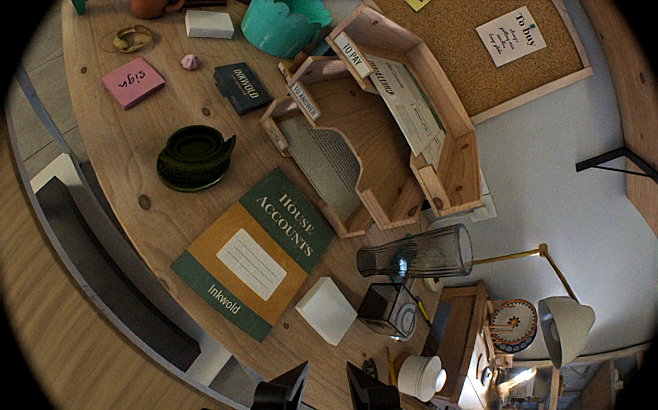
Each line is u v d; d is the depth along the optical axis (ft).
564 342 0.517
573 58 0.638
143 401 0.333
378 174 1.110
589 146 0.859
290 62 1.296
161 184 0.690
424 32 1.204
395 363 1.262
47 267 0.252
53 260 0.275
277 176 1.025
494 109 1.232
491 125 1.350
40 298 0.202
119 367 0.333
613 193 0.810
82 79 0.429
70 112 1.433
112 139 0.555
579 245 1.211
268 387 0.313
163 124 0.728
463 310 2.058
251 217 0.884
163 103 0.735
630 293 0.781
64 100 1.323
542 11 0.600
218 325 0.702
